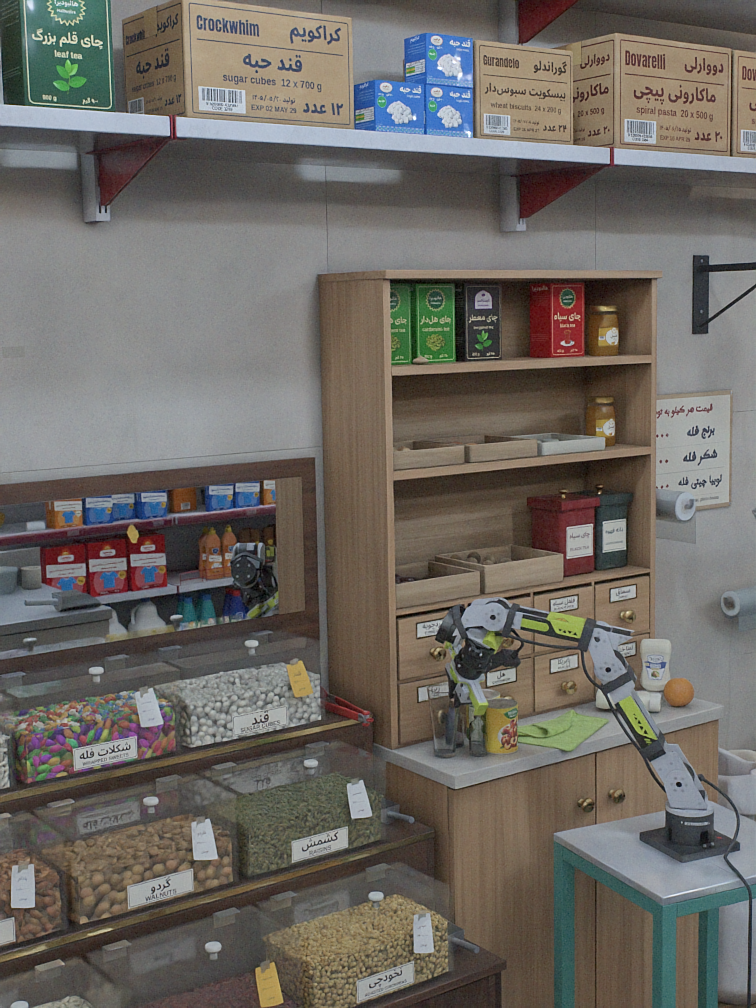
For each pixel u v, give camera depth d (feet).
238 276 9.855
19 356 8.990
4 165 8.814
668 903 8.450
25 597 9.099
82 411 9.275
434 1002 8.789
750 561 13.349
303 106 8.716
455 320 10.561
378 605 9.997
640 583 11.330
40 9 7.703
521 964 10.032
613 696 9.138
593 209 11.745
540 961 10.140
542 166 10.254
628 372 11.393
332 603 10.477
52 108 7.737
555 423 11.666
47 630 9.210
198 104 8.285
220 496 9.865
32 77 7.715
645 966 10.804
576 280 11.361
